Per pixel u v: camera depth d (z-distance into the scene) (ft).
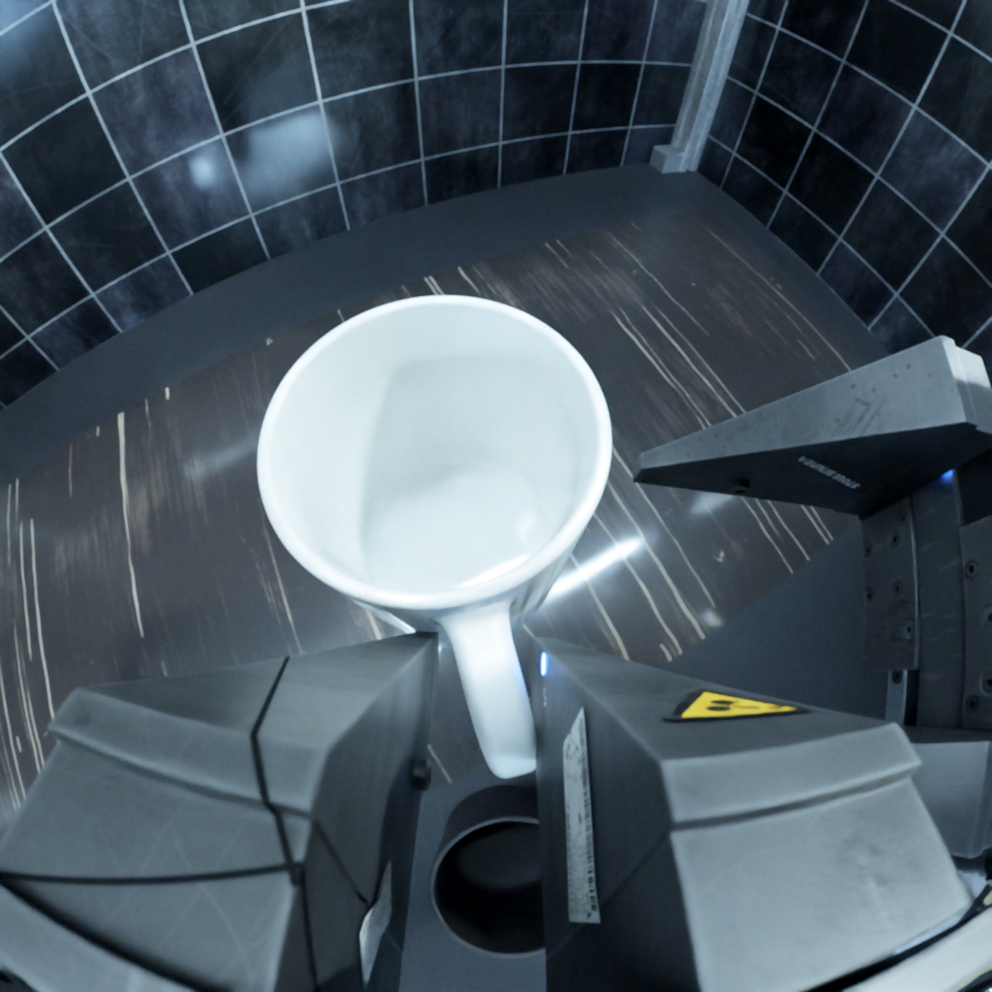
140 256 1.371
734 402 1.475
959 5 0.517
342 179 1.584
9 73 0.528
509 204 1.899
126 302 1.484
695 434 0.413
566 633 1.159
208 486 1.292
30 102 0.657
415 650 0.273
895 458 0.322
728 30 1.369
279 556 1.214
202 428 1.375
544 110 1.668
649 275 1.721
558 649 0.313
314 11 0.952
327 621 1.149
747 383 1.514
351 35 1.085
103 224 1.173
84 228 1.134
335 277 1.672
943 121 0.896
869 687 1.090
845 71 1.115
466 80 1.417
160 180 1.184
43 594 1.109
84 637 1.071
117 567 1.170
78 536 1.200
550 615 1.177
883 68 0.967
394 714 0.187
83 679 1.019
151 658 1.070
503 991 0.764
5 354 1.251
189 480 1.298
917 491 0.371
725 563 1.243
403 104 1.411
